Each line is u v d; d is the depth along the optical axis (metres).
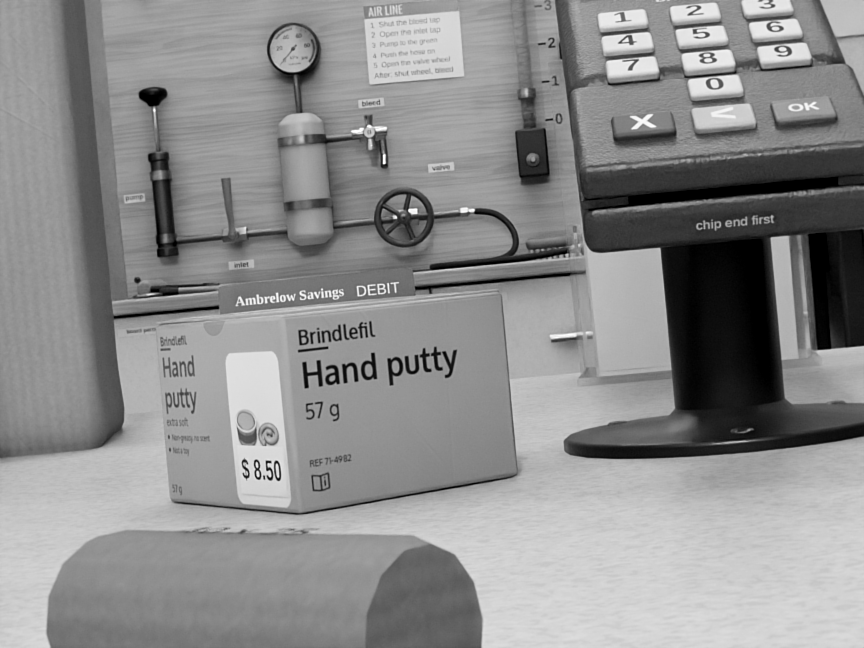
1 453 0.779
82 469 0.691
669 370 0.939
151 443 0.785
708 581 0.338
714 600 0.319
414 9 3.035
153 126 3.031
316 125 2.987
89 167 0.858
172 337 0.540
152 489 0.595
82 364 0.781
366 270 3.054
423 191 3.045
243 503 0.516
